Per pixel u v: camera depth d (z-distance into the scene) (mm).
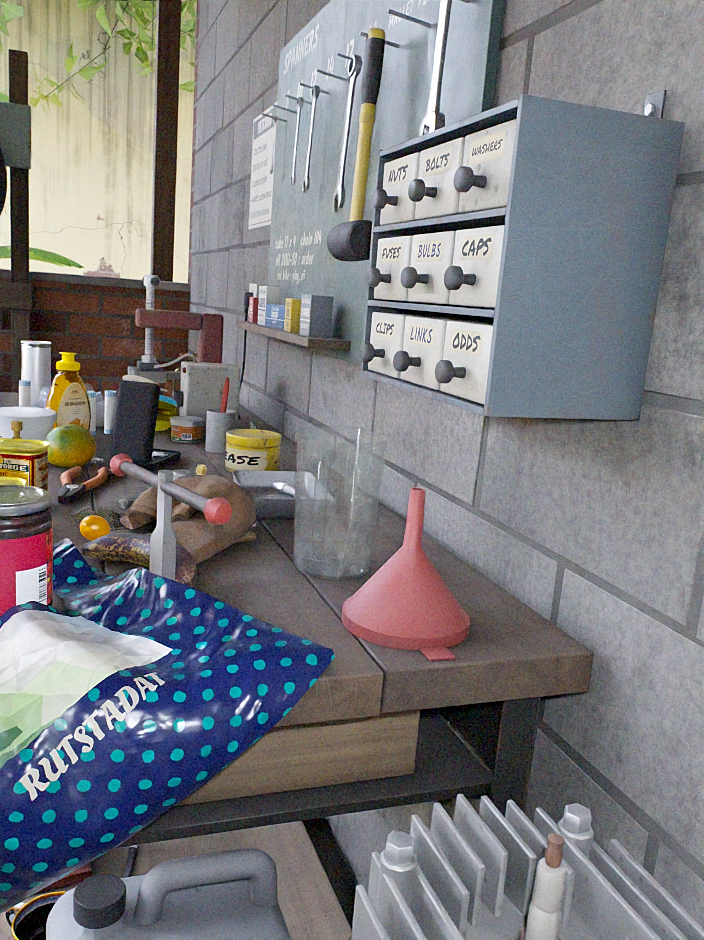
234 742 608
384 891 336
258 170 2024
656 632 689
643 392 707
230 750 609
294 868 1341
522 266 632
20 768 558
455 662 688
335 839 1486
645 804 701
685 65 657
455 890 330
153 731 585
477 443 980
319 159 1509
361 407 1356
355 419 1384
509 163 626
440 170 737
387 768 801
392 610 717
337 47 1412
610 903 335
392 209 844
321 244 1497
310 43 1563
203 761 599
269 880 847
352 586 850
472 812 370
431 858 351
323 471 1395
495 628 768
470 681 693
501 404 654
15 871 568
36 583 676
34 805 560
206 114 2754
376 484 1289
